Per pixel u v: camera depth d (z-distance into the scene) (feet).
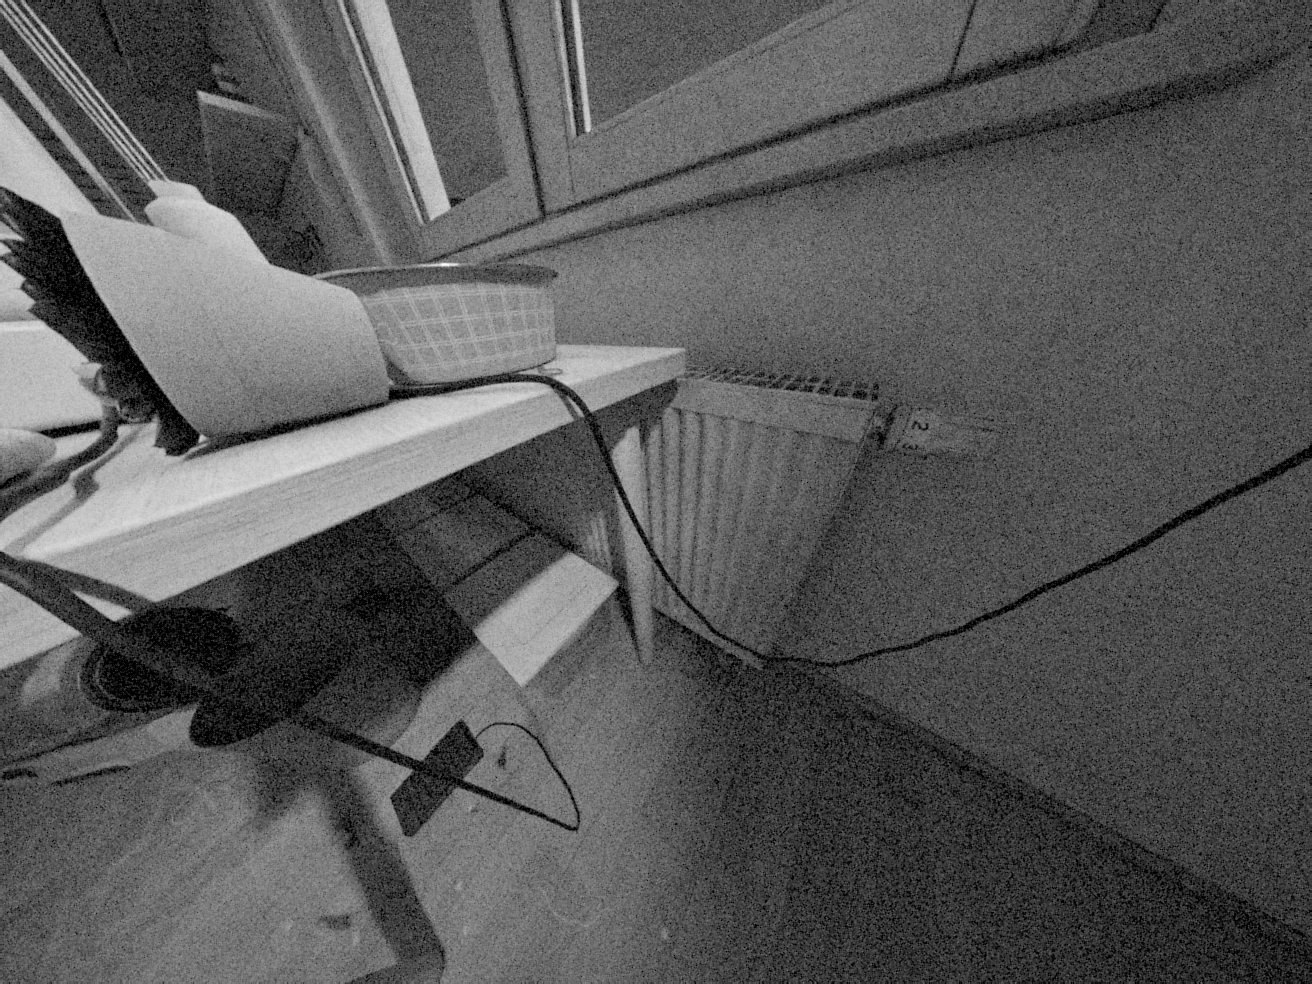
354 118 2.555
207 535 0.308
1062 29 0.716
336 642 2.029
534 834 1.607
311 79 2.309
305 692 1.925
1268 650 0.826
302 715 0.394
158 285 0.321
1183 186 0.591
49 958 1.284
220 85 2.424
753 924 1.320
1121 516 0.881
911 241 0.869
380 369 0.529
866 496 1.335
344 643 2.060
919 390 1.036
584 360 0.929
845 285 1.014
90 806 1.738
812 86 1.011
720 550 1.559
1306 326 0.584
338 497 0.393
